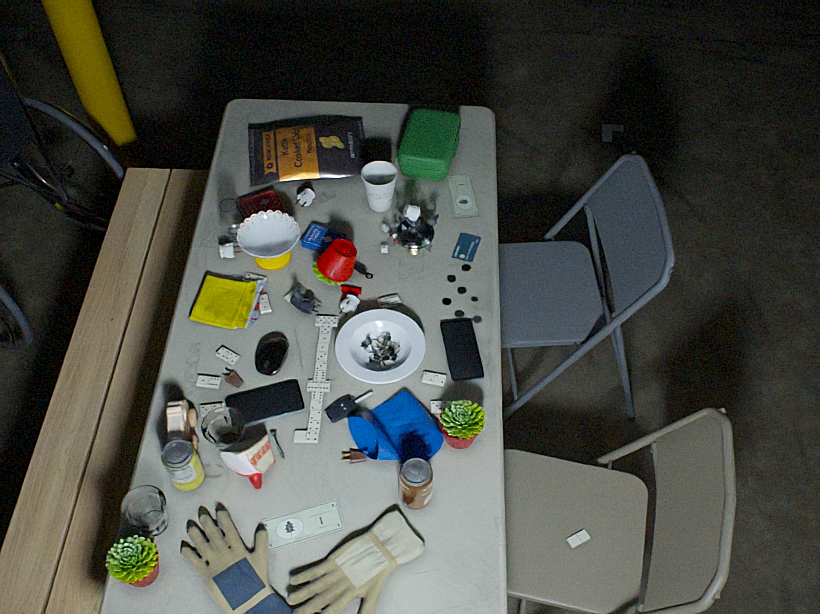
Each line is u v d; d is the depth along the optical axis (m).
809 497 2.528
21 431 2.636
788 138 3.434
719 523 1.687
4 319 2.486
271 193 2.191
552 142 3.410
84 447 2.102
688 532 1.756
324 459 1.774
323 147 2.245
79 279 2.986
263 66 3.674
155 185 2.625
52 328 2.863
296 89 3.587
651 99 3.566
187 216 2.551
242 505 1.713
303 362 1.913
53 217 3.155
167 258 2.456
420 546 1.638
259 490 1.732
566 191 3.252
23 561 1.933
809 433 2.652
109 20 3.855
